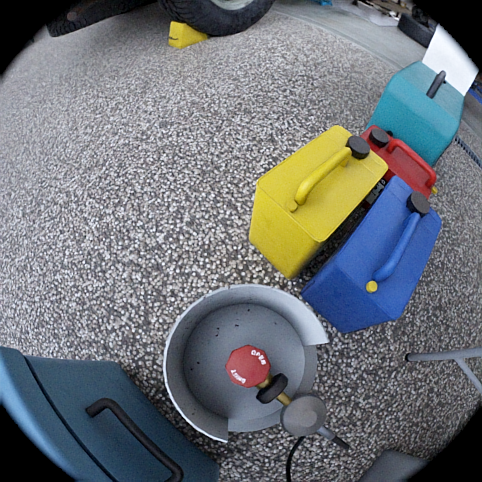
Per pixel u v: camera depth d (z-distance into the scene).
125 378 0.508
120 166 0.808
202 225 0.728
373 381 0.562
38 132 0.906
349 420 0.518
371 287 0.404
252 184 0.791
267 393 0.278
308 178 0.435
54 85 1.097
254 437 0.503
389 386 0.553
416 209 0.463
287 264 0.607
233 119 0.912
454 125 0.539
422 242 0.456
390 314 0.395
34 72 1.257
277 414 0.321
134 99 0.969
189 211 0.744
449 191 0.849
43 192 0.761
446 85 0.653
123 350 0.577
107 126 0.896
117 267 0.666
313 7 1.840
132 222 0.723
